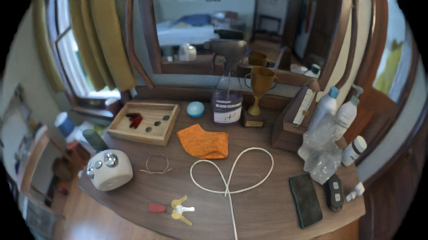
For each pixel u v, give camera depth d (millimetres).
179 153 372
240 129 439
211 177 322
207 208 264
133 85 508
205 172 332
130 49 372
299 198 255
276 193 282
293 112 332
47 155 693
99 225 653
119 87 481
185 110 505
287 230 207
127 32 325
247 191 293
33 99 467
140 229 749
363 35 220
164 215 244
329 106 318
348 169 290
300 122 339
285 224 220
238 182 311
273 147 385
